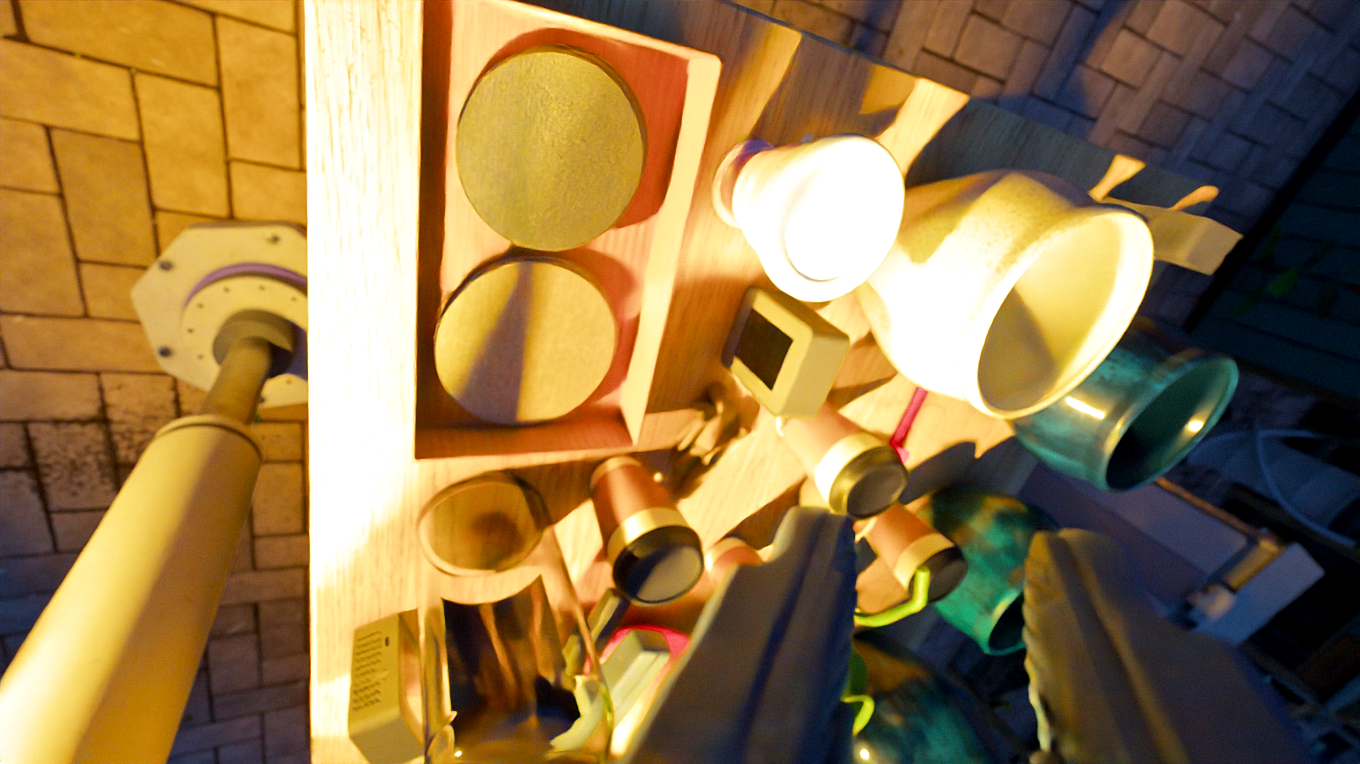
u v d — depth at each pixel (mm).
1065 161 484
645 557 365
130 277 990
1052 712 76
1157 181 542
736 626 71
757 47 342
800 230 301
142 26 853
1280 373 2334
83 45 842
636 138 322
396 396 363
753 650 67
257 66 918
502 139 297
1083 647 63
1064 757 68
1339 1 1796
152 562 523
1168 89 1712
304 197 1027
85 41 840
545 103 296
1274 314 2159
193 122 922
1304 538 3850
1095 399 480
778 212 287
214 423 703
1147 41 1593
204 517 591
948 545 547
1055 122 1610
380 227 313
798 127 377
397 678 400
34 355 996
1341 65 1952
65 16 823
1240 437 2872
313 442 358
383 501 396
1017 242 329
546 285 350
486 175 302
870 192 306
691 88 326
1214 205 2087
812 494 534
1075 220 319
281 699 1573
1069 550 81
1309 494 2647
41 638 457
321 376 339
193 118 920
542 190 317
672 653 510
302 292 1006
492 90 284
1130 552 1429
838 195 299
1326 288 1918
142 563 518
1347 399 2187
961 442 635
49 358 1005
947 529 614
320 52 267
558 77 292
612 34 282
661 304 364
